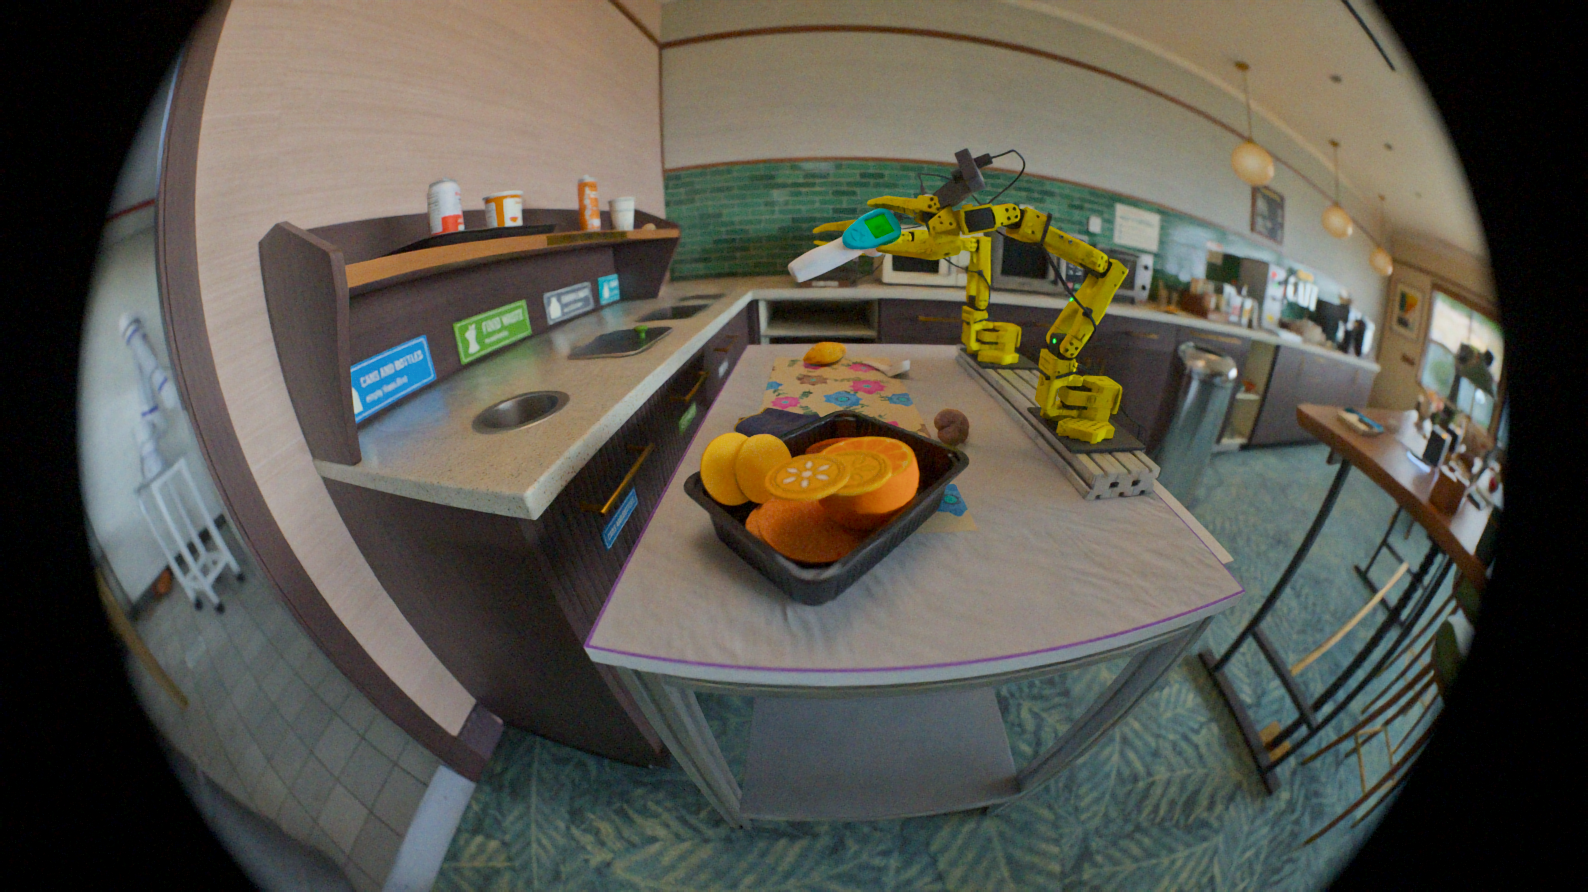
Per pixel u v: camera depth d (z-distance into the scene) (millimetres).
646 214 1496
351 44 262
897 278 1749
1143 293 1659
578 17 967
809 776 609
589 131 1266
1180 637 277
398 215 552
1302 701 329
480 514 391
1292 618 721
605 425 537
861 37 1637
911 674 264
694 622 309
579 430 497
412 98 489
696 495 364
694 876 515
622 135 1527
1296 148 1207
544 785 662
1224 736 521
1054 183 1869
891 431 479
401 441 472
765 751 661
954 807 516
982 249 696
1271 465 1675
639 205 1807
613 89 1361
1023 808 599
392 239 552
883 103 1804
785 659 277
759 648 287
